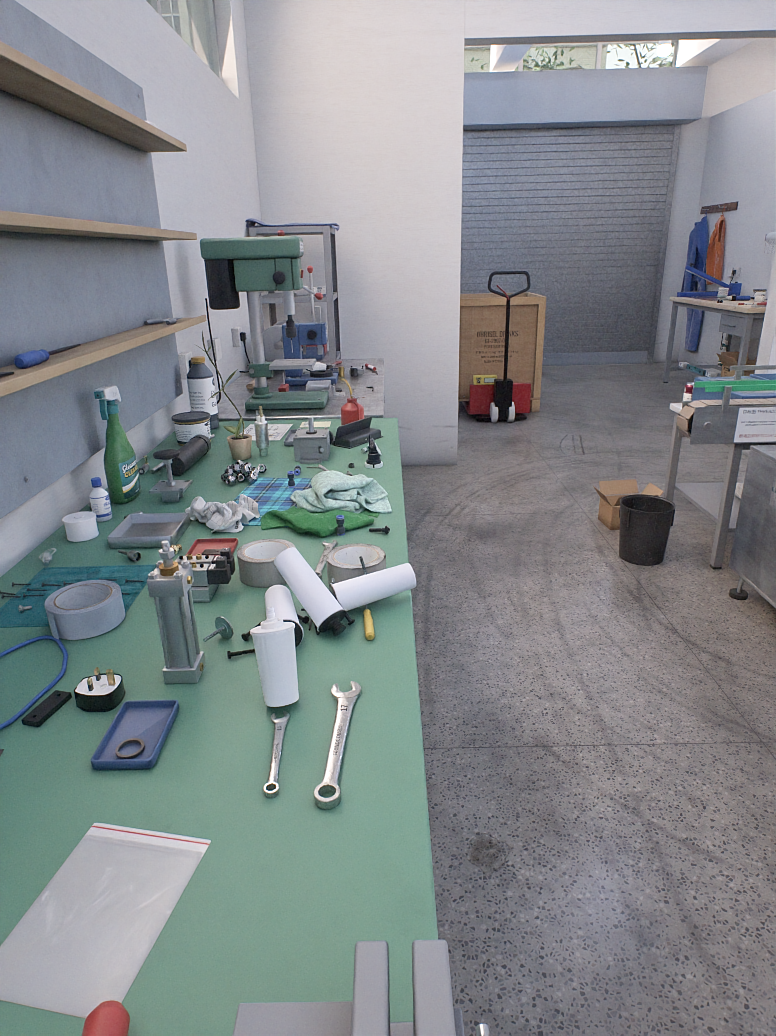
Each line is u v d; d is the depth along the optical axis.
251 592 1.143
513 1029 1.248
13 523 1.308
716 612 2.653
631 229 7.813
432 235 4.042
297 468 1.748
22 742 0.799
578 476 4.284
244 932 0.567
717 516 3.064
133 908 0.591
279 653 0.824
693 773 1.845
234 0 3.404
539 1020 1.262
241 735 0.801
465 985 1.325
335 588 1.046
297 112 3.808
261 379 2.545
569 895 1.505
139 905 0.593
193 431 2.026
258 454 1.944
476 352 5.863
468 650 2.441
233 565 1.149
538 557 3.167
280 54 3.706
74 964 0.545
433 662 2.374
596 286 8.042
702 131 7.509
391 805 0.694
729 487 2.864
